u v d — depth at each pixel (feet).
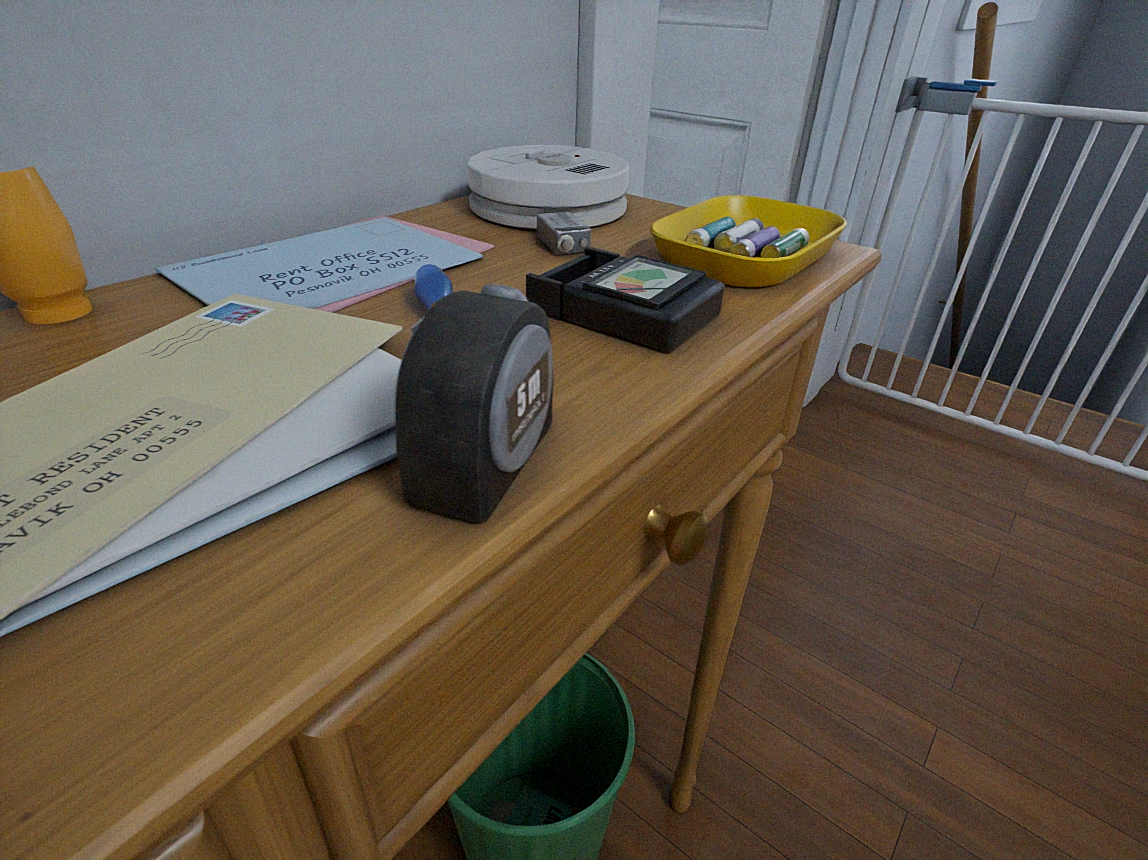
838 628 3.933
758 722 3.414
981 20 5.236
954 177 7.860
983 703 3.554
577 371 1.059
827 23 4.639
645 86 2.414
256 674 0.584
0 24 1.116
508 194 1.617
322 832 0.816
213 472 0.772
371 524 0.747
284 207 1.595
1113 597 4.215
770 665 3.702
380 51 1.642
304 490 0.772
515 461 0.765
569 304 1.182
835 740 3.348
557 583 0.997
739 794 3.109
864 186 4.972
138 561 0.673
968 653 3.818
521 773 3.123
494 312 0.712
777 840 2.951
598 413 0.956
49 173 1.232
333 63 1.562
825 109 4.853
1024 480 5.199
